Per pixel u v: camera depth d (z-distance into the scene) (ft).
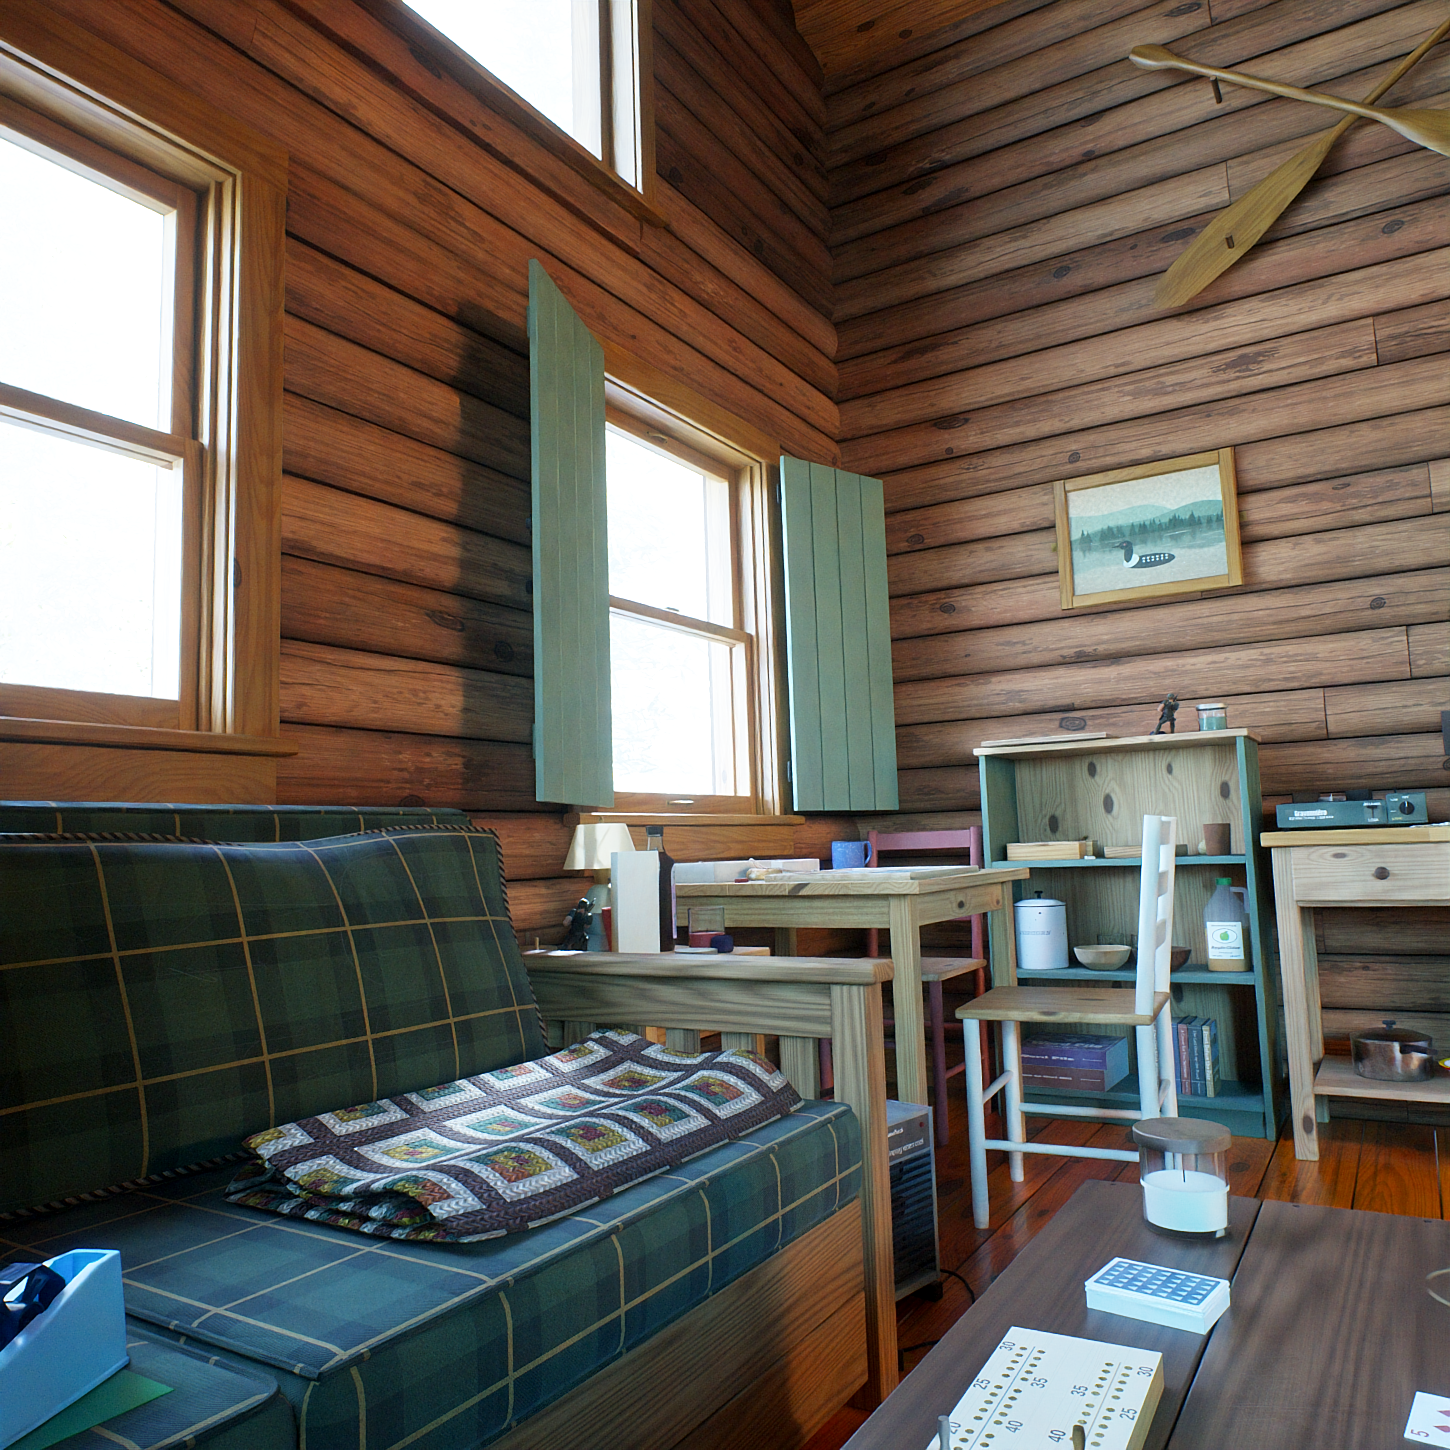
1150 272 11.510
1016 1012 7.534
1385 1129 9.590
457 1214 3.445
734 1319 4.217
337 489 6.872
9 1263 3.436
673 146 10.428
